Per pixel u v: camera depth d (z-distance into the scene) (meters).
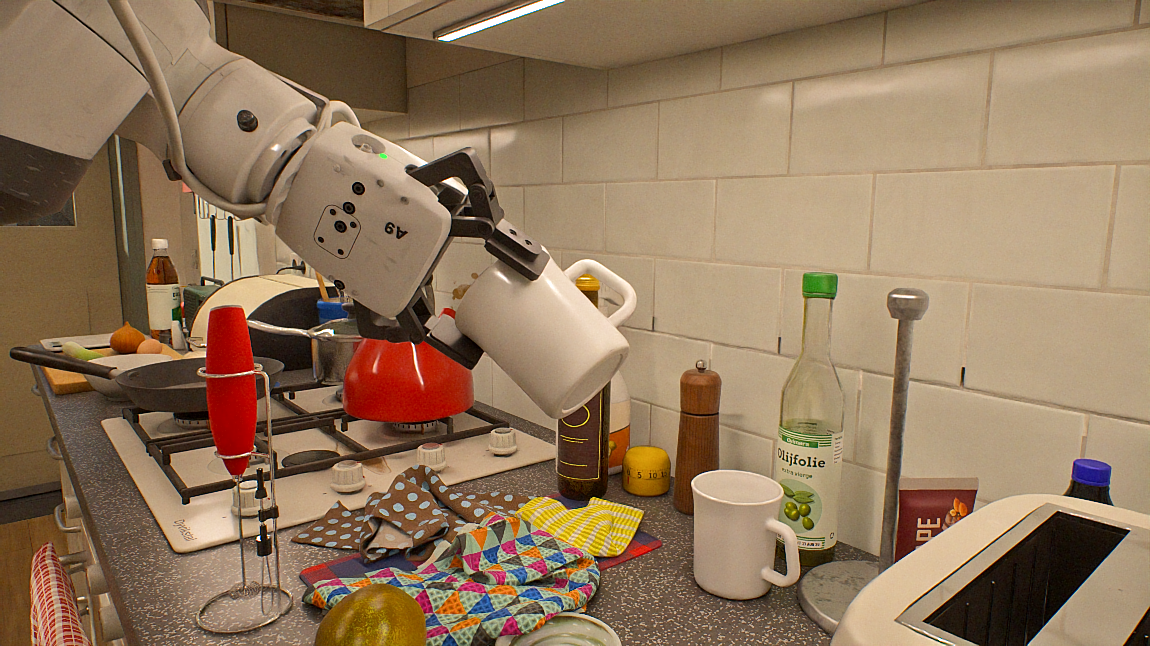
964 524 0.376
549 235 1.134
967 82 0.644
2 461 3.110
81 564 1.526
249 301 1.601
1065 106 0.588
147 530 0.792
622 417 0.966
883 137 0.707
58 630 0.908
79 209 3.167
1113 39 0.560
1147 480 0.568
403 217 0.453
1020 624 0.373
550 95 1.101
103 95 0.364
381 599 0.512
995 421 0.651
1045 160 0.602
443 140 1.361
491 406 1.310
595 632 0.579
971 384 0.664
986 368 0.652
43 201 0.363
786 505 0.723
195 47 0.427
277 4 1.236
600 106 1.017
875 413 0.739
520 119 1.166
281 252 2.152
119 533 0.784
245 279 1.827
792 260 0.798
